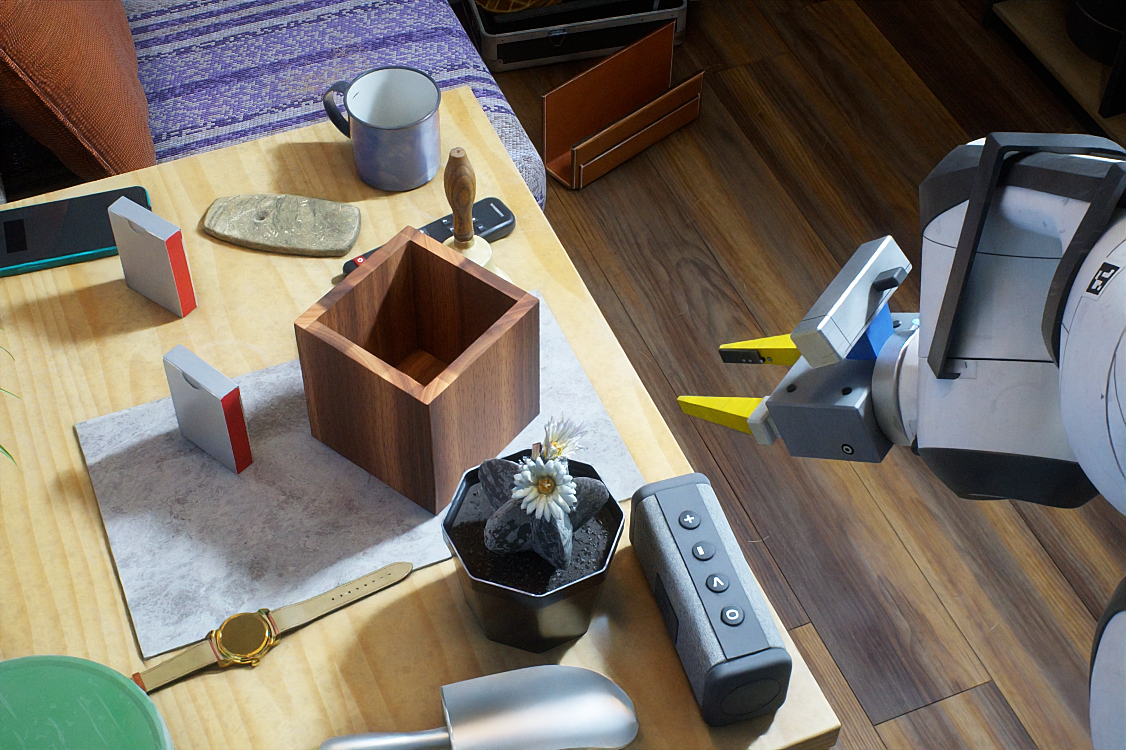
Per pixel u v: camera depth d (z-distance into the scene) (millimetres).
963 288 813
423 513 1314
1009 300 820
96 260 1492
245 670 1226
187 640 1238
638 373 2207
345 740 1149
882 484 2094
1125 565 2020
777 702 1194
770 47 2644
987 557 2025
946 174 841
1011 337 819
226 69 1880
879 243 1001
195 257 1495
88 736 1096
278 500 1321
